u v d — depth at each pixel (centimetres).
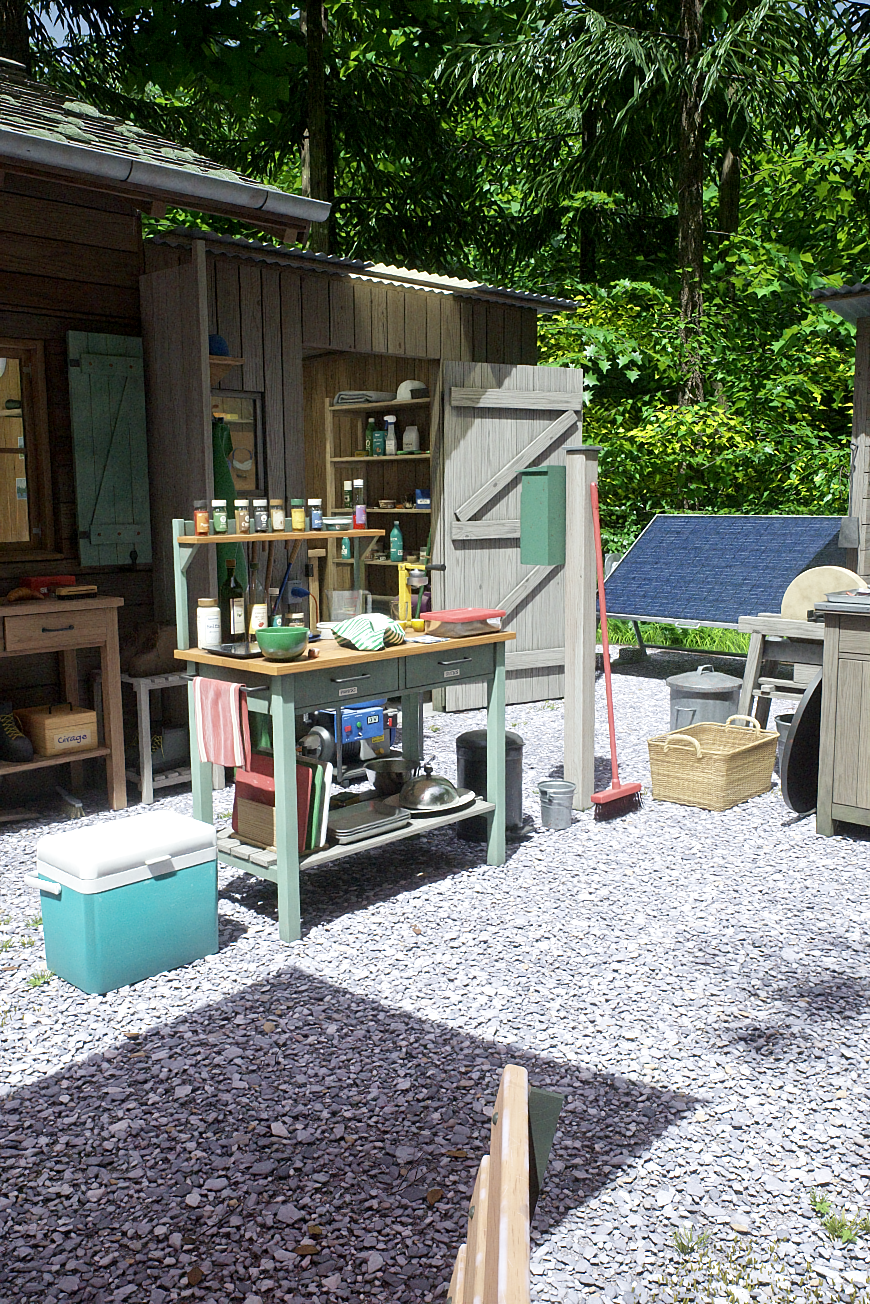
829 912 339.4
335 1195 203.1
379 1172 210.5
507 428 642.5
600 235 2092.3
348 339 570.4
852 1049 256.6
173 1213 197.9
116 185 386.1
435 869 379.7
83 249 464.0
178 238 475.5
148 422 489.7
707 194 2627.4
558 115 2756.9
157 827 306.3
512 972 299.4
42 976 298.0
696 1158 213.5
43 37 1552.3
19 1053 257.0
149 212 400.3
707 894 352.7
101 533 470.7
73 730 441.7
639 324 1248.4
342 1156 216.0
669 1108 232.0
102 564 474.1
